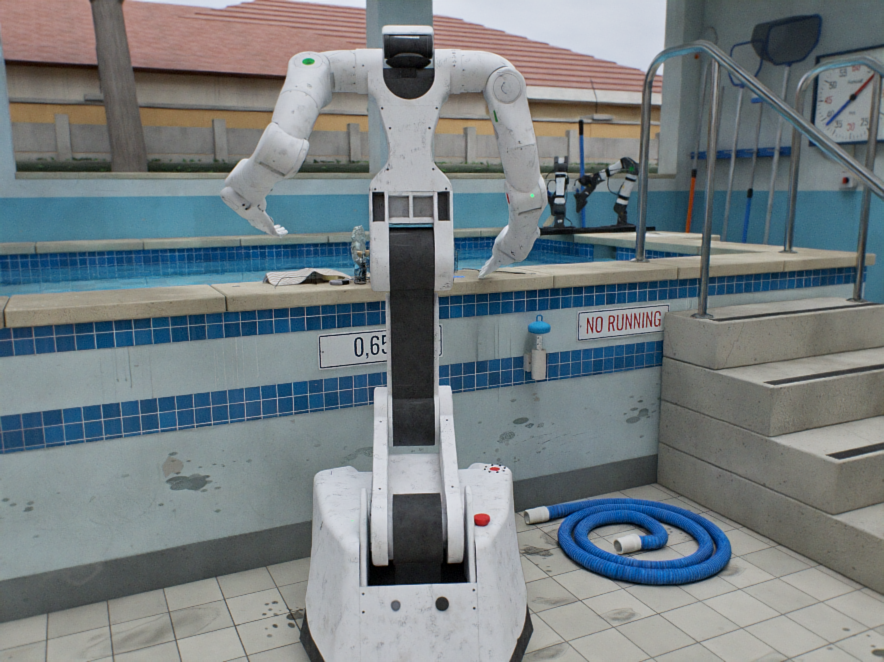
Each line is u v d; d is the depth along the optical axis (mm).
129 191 4629
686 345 2818
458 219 5598
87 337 2068
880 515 2329
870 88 4968
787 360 2856
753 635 2012
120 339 2104
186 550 2276
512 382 2675
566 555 2451
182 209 4775
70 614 2133
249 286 2382
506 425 2697
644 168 2985
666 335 2909
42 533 2104
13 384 2013
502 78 1838
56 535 2120
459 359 2573
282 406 2333
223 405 2255
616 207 5047
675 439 2914
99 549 2175
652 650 1949
